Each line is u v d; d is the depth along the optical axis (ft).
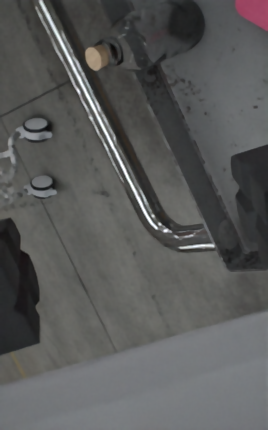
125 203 6.543
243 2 1.104
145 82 1.395
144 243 6.672
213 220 1.484
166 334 7.377
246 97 1.281
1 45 6.797
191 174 1.455
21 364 13.053
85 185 6.995
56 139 6.952
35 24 6.085
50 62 6.233
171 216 6.022
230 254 1.509
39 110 6.904
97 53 1.092
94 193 6.933
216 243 1.480
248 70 1.240
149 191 1.674
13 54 6.702
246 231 0.317
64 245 8.272
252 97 1.269
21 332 0.277
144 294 7.275
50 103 6.646
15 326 0.274
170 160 5.576
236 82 1.280
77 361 10.279
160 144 5.566
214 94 1.346
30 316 0.279
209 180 1.493
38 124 6.756
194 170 1.464
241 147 1.367
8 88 7.187
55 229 8.237
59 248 8.448
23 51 6.515
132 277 7.282
